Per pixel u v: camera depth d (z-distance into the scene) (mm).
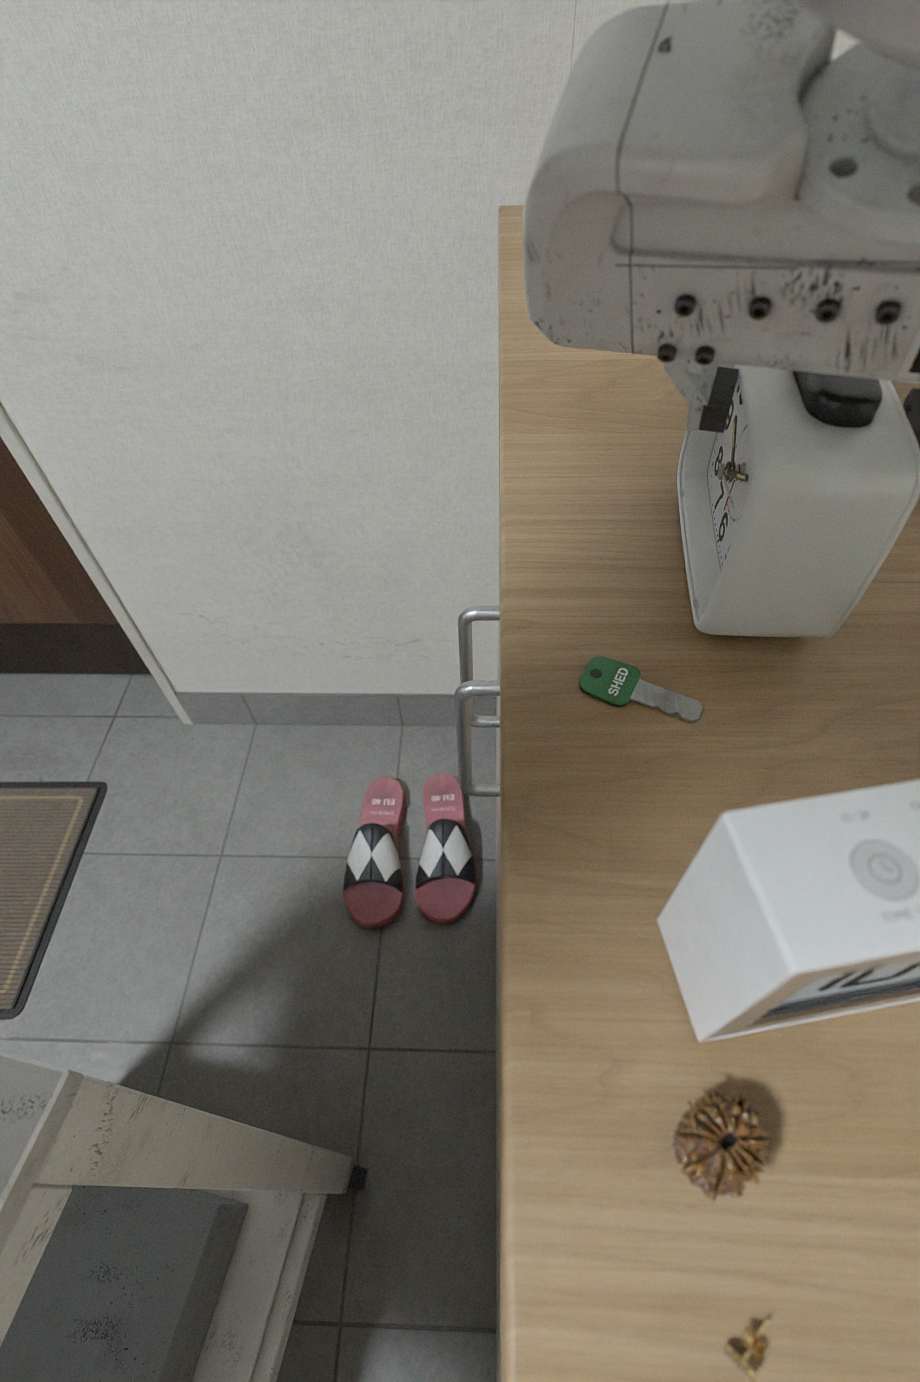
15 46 561
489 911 1111
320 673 1225
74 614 1286
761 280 185
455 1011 1019
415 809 1229
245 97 582
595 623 305
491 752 1300
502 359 456
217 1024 1016
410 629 1123
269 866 1168
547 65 560
